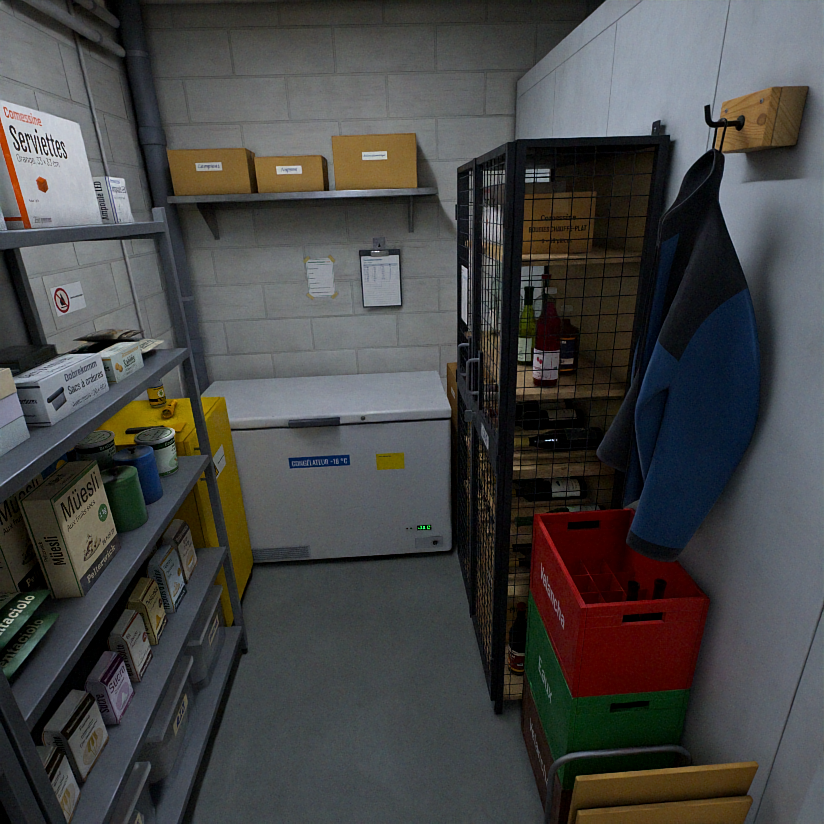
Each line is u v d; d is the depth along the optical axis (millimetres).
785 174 948
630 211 1493
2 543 1166
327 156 2764
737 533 1133
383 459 2631
